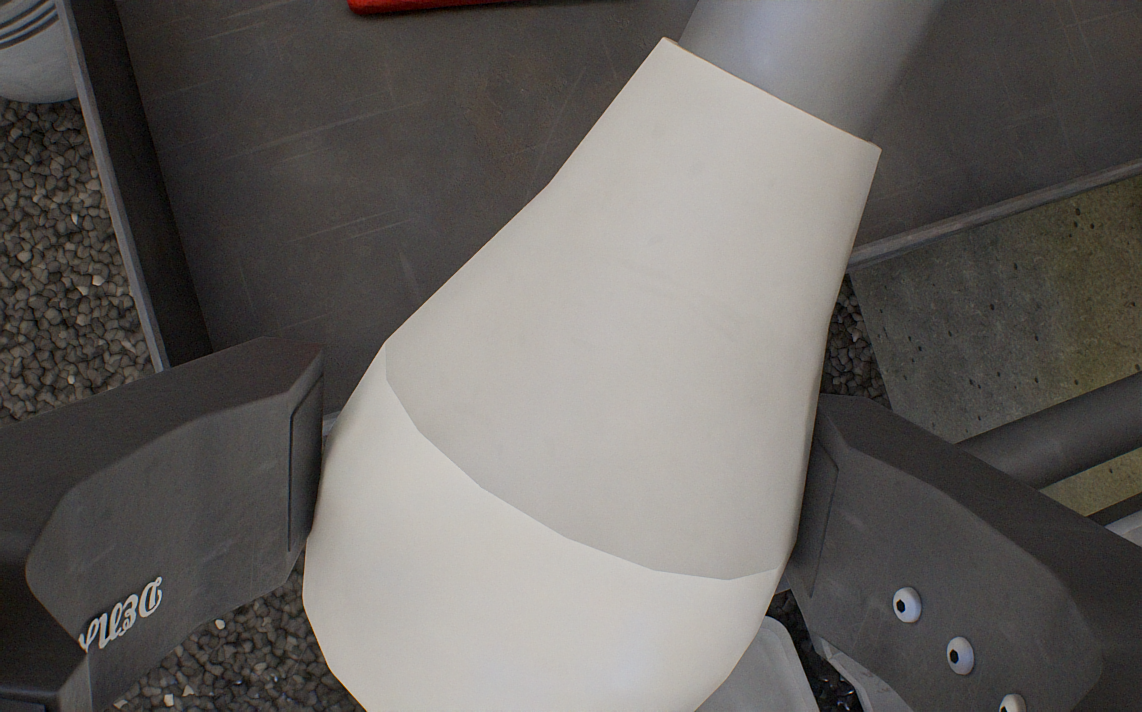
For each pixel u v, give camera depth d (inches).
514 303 4.43
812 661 45.05
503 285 4.53
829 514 4.75
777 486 4.63
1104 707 2.69
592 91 12.79
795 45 4.12
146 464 3.68
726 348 4.27
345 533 4.64
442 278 12.36
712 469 4.33
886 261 42.14
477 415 4.33
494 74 12.62
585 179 4.49
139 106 11.68
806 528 5.05
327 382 12.07
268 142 12.15
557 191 4.65
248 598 4.48
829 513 4.75
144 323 9.56
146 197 10.72
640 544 4.25
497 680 4.37
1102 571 3.55
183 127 12.01
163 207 11.43
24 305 40.98
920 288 39.97
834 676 45.16
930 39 13.56
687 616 4.45
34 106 41.54
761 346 4.36
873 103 4.33
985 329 36.10
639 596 4.29
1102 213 27.91
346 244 12.21
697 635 4.53
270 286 12.05
